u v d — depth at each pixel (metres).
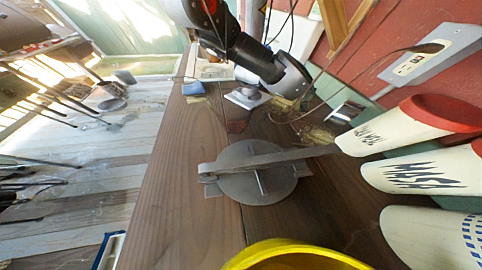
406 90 0.285
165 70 2.533
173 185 0.270
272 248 0.125
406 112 0.201
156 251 0.202
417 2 0.249
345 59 0.405
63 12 2.270
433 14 0.233
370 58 0.340
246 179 0.250
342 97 0.418
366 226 0.229
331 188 0.273
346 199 0.259
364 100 0.354
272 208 0.245
